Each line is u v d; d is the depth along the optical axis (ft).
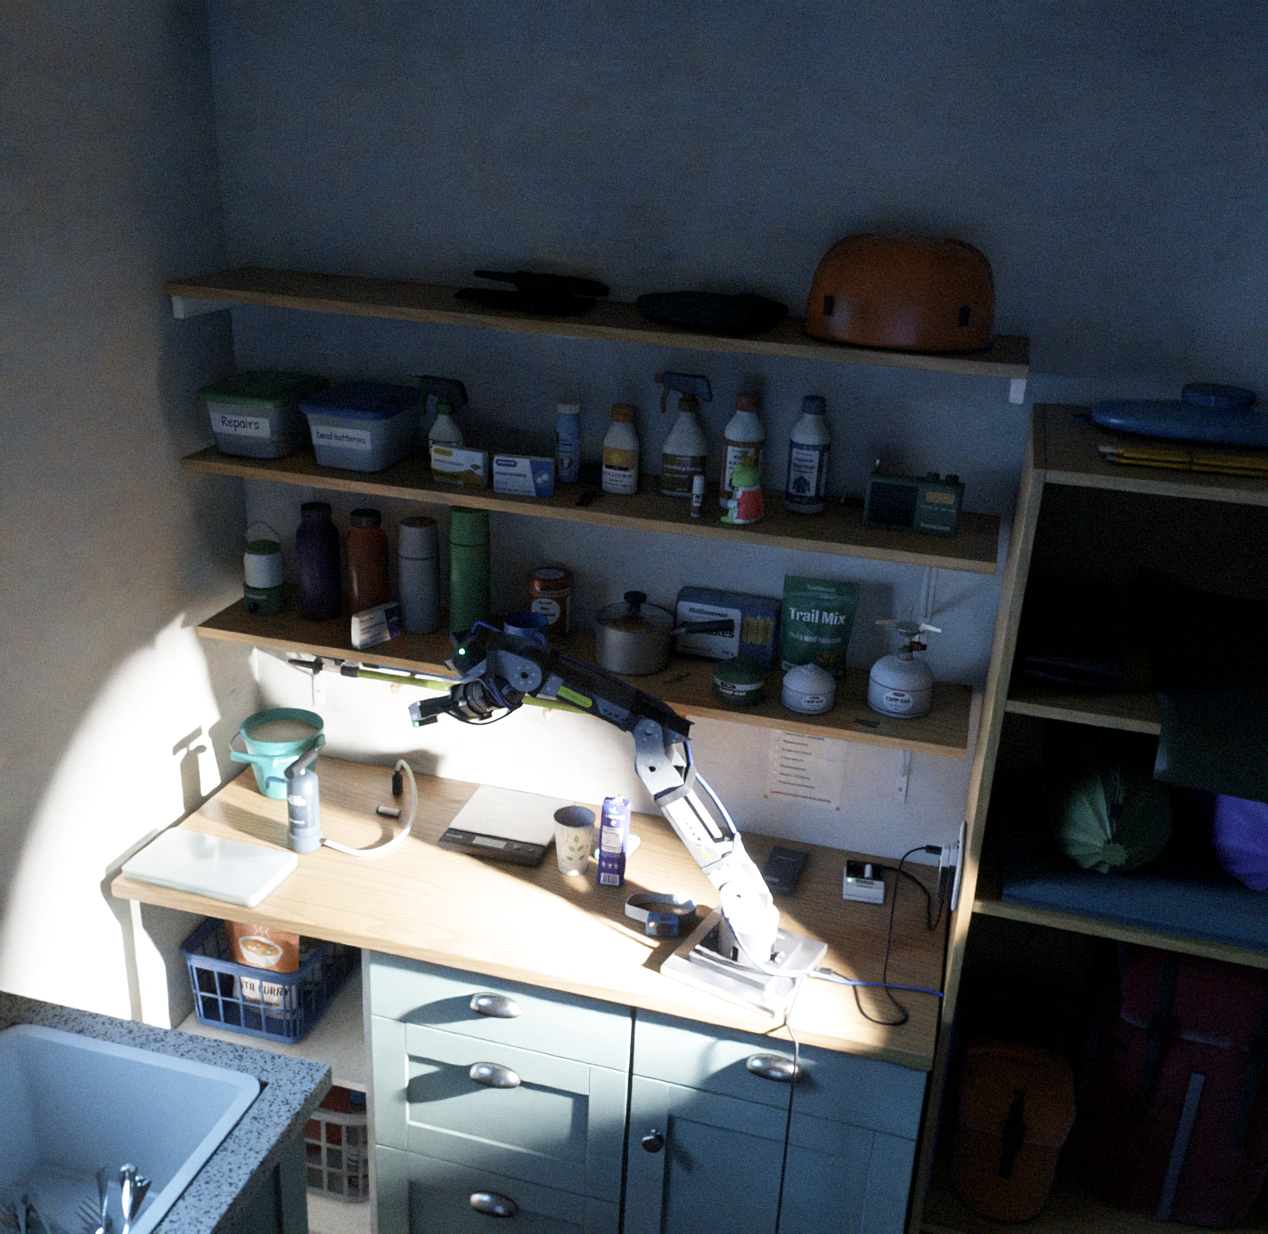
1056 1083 7.126
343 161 7.588
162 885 7.618
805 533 6.856
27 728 6.873
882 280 6.300
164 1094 6.114
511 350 7.727
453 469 7.341
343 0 7.264
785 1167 7.181
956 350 6.370
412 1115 7.784
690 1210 7.473
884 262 6.306
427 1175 7.895
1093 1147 7.490
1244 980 6.845
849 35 6.660
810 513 7.168
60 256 6.613
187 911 8.340
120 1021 6.341
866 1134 6.929
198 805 8.573
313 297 7.032
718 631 7.558
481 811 8.376
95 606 7.258
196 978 8.272
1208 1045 6.988
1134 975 6.978
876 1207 7.083
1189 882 6.689
